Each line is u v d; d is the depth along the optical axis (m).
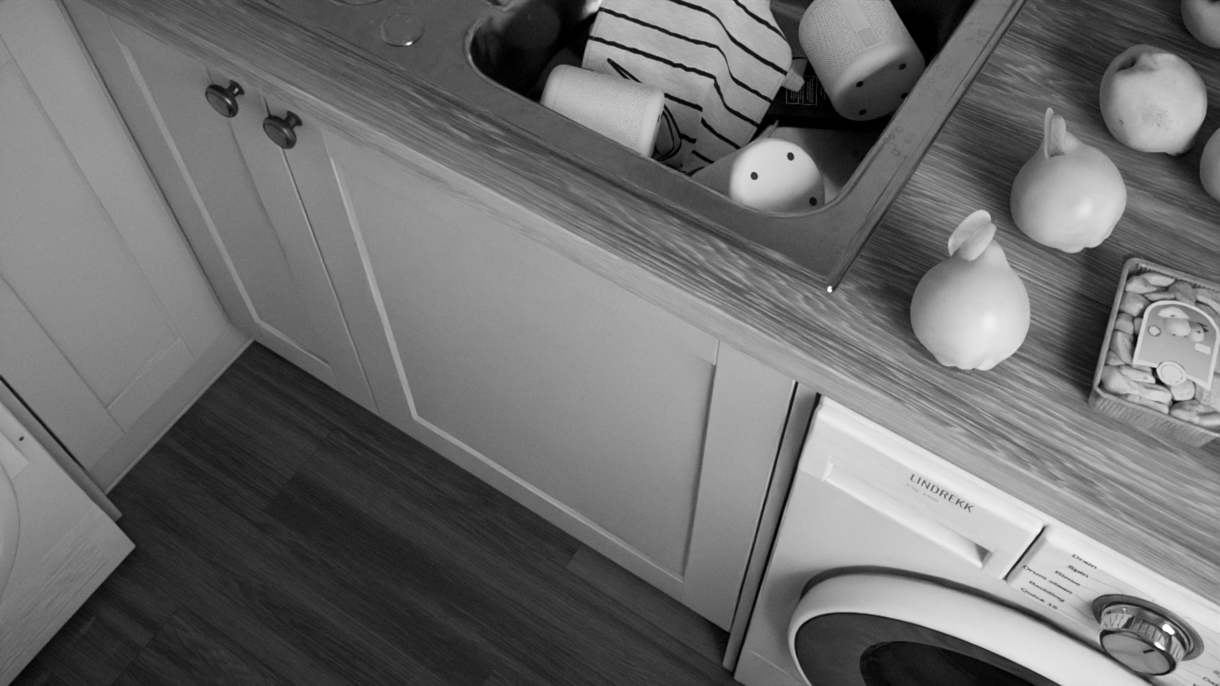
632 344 1.118
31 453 1.472
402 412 1.661
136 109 1.376
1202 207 0.985
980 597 1.048
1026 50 1.083
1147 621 0.891
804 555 1.209
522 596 1.752
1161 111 0.959
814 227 0.974
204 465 1.869
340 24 1.104
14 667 1.657
